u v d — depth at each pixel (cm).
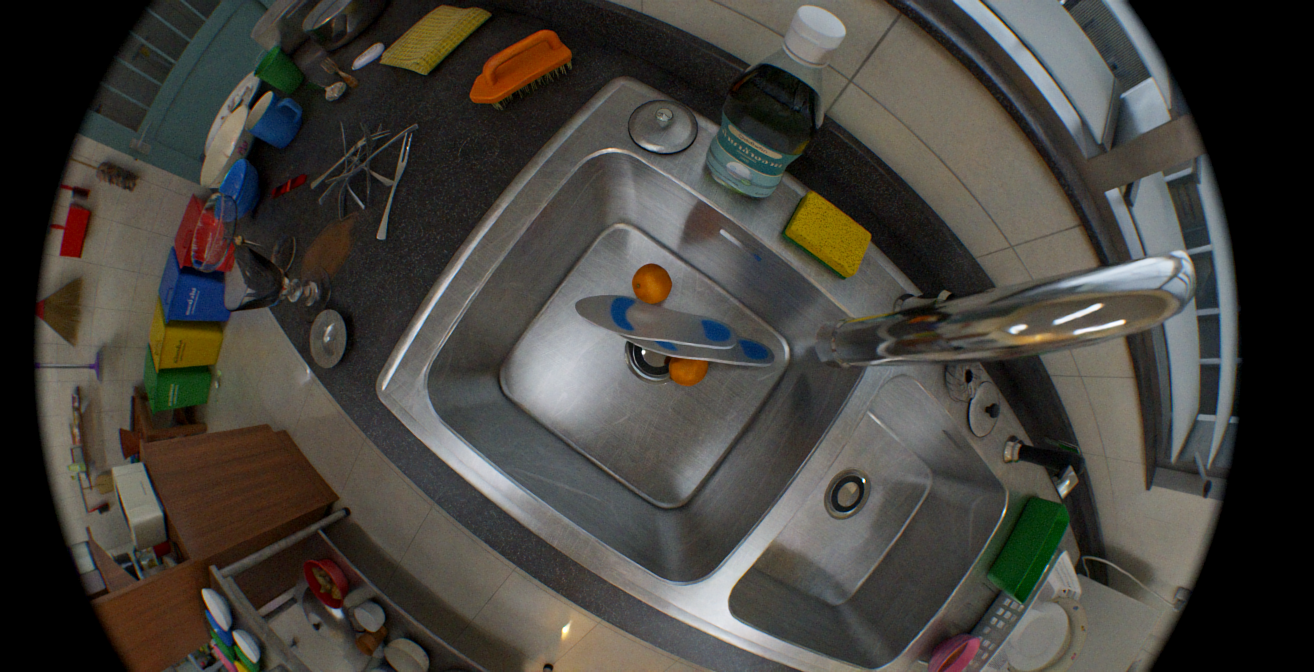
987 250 29.0
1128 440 18.1
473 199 38.5
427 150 38.6
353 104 38.9
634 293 58.3
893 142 28.5
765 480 42.4
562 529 37.5
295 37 35.7
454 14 37.6
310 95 39.1
